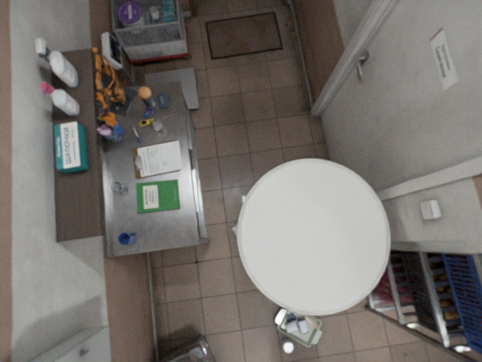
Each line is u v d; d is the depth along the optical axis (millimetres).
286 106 2969
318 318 2615
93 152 1408
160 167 1978
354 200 1690
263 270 1622
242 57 3065
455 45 1204
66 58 1496
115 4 2641
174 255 2711
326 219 1671
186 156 1996
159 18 2753
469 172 1115
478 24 1094
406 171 1651
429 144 1434
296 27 3056
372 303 2505
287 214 1676
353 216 1674
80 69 1486
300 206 1684
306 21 2738
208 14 3157
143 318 2329
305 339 2571
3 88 1143
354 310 2627
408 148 1603
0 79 1134
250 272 1620
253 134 2916
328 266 1626
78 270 1492
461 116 1222
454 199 1226
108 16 2485
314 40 2601
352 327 2601
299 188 1703
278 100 2980
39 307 1173
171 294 2650
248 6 3174
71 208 1361
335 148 2671
